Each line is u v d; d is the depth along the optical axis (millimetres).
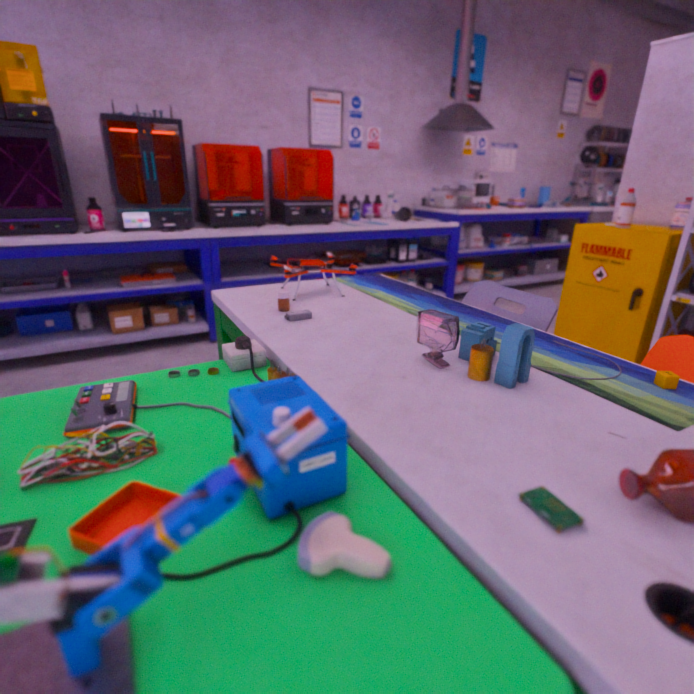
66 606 344
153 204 2891
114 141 3007
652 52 2800
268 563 505
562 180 5602
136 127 2982
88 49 2928
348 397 849
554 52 4864
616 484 619
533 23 4602
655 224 2947
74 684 373
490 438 723
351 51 3777
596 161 5463
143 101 3169
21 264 3100
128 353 2997
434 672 397
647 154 2920
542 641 435
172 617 441
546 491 587
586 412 812
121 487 622
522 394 875
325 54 3680
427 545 534
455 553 540
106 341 2855
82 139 3068
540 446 704
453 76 4341
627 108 5762
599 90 5399
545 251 5700
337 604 458
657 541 521
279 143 3733
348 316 1346
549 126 5188
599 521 550
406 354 1063
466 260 5186
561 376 958
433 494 592
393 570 499
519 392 883
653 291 2598
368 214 3999
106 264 3360
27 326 2859
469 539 519
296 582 482
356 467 676
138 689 379
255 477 408
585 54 5097
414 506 607
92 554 505
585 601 445
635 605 442
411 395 862
